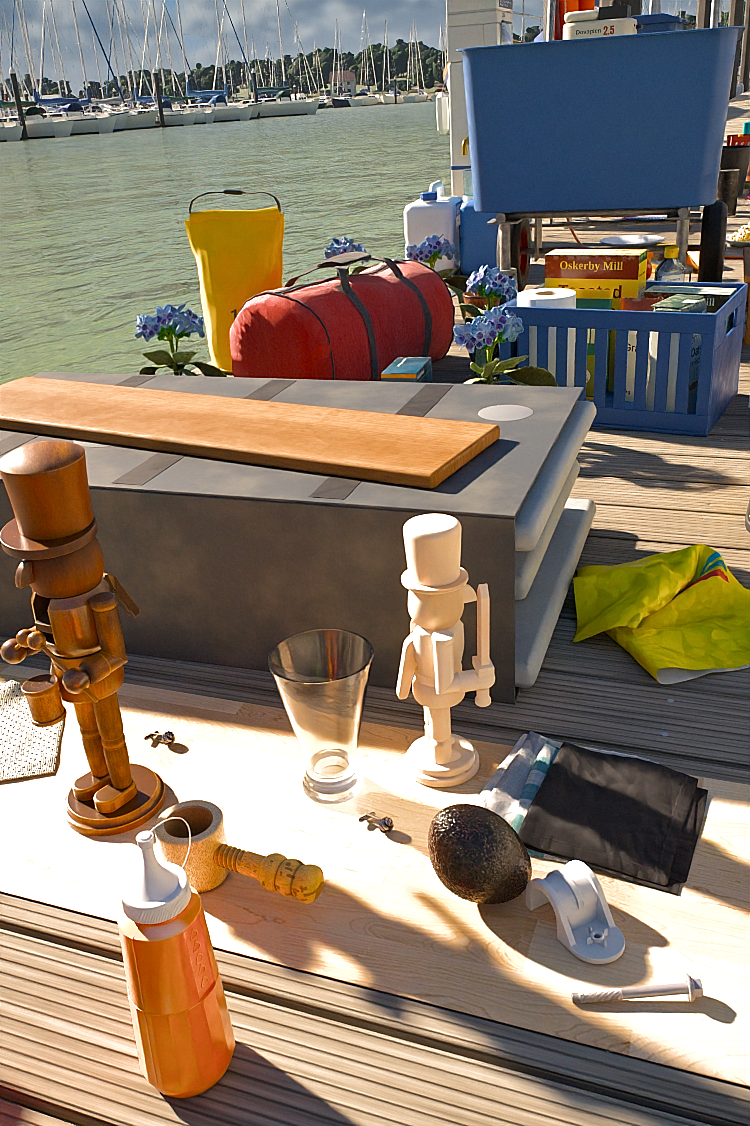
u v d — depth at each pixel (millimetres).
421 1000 709
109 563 1142
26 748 1019
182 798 934
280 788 939
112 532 1121
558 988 711
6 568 1199
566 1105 631
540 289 1926
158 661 1173
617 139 2301
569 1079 653
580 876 762
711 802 883
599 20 4917
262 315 2013
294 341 1991
